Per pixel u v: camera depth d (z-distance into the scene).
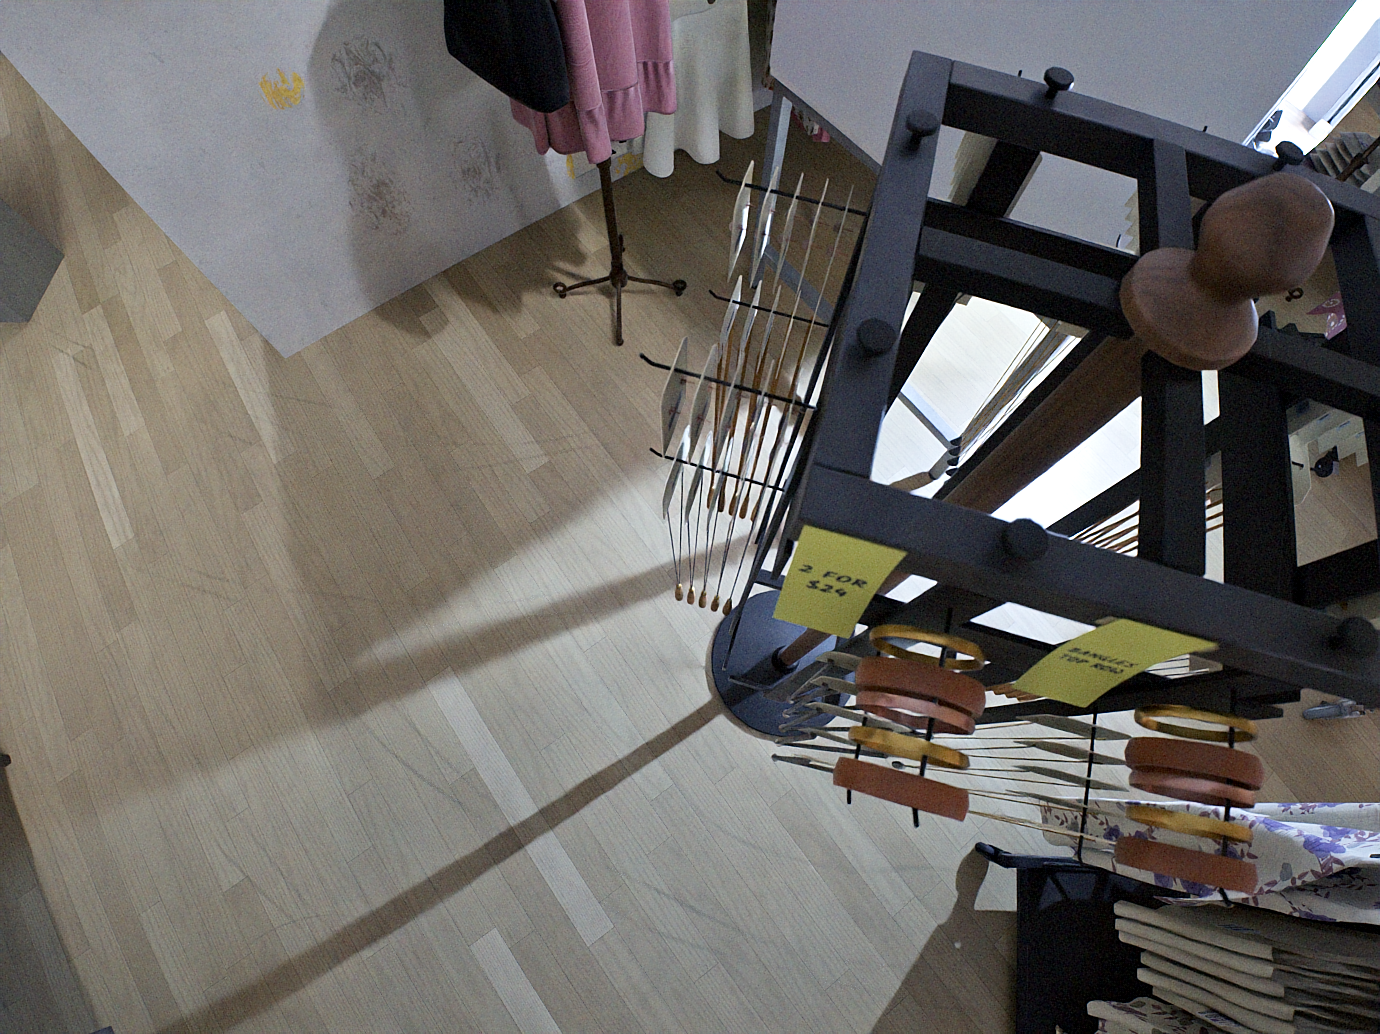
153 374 2.175
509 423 2.113
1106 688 0.370
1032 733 1.759
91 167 2.591
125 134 1.383
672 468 0.535
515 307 2.293
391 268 2.201
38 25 1.115
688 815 1.674
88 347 2.219
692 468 2.060
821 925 1.574
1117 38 0.883
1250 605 0.287
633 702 1.785
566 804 1.680
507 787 1.693
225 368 2.185
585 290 2.325
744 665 1.806
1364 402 0.341
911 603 0.378
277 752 1.711
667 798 1.690
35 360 2.197
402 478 2.033
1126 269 0.536
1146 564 0.295
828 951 1.551
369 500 2.003
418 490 2.018
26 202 2.517
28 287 2.247
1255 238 0.274
